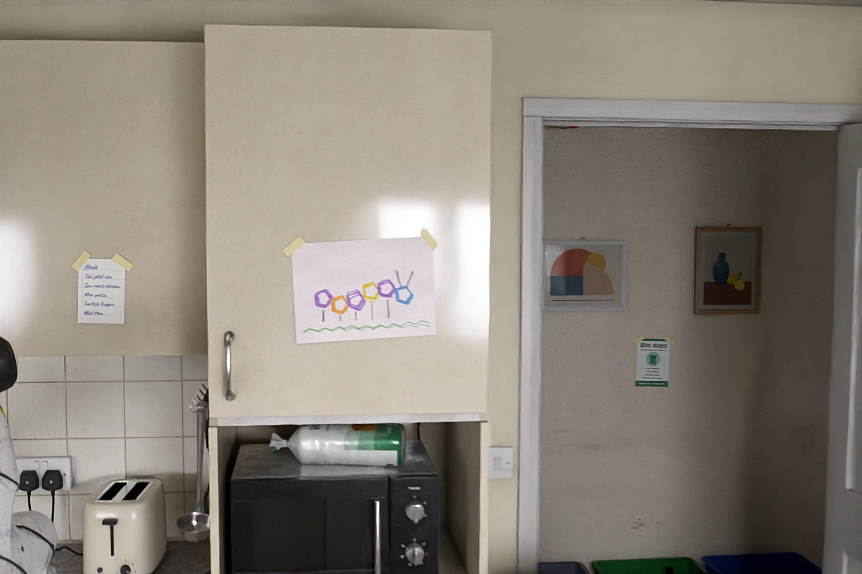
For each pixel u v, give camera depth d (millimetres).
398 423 2482
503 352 2870
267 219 2193
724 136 4549
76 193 2384
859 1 2838
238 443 2784
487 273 2257
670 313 4582
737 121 2898
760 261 4594
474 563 2379
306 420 2256
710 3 2863
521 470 2887
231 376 2210
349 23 2753
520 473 2888
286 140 2185
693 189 4550
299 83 2179
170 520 2792
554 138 4461
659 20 2850
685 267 4573
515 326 2868
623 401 4587
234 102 2167
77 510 2761
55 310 2399
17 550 1725
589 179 4493
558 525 4596
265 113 2176
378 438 2411
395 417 2278
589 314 4539
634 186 4518
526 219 2835
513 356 2874
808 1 2850
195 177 2413
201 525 2366
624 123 2905
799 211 4616
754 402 4660
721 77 2883
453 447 2716
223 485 2370
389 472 2368
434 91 2213
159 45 2381
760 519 4707
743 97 2894
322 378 2233
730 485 4677
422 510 2321
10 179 2365
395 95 2205
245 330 2206
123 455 2764
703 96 2881
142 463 2771
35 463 2701
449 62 2212
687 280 4579
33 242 2381
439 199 2232
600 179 4498
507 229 2845
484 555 2307
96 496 2520
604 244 4508
